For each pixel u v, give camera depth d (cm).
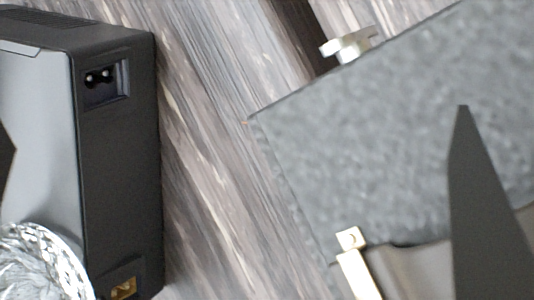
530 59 17.9
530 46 17.9
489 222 12.6
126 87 37.8
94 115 36.6
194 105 39.2
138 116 39.2
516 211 17.2
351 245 21.6
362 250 21.6
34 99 36.3
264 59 36.3
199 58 38.3
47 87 35.8
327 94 20.9
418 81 19.5
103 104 36.9
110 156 38.1
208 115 38.9
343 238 21.7
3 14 41.4
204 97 38.7
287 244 38.3
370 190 20.9
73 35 37.8
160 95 40.2
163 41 39.2
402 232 20.8
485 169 13.6
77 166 36.5
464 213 12.8
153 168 40.8
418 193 20.2
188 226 41.4
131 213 40.0
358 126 20.7
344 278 21.8
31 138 37.1
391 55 19.7
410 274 18.8
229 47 37.2
